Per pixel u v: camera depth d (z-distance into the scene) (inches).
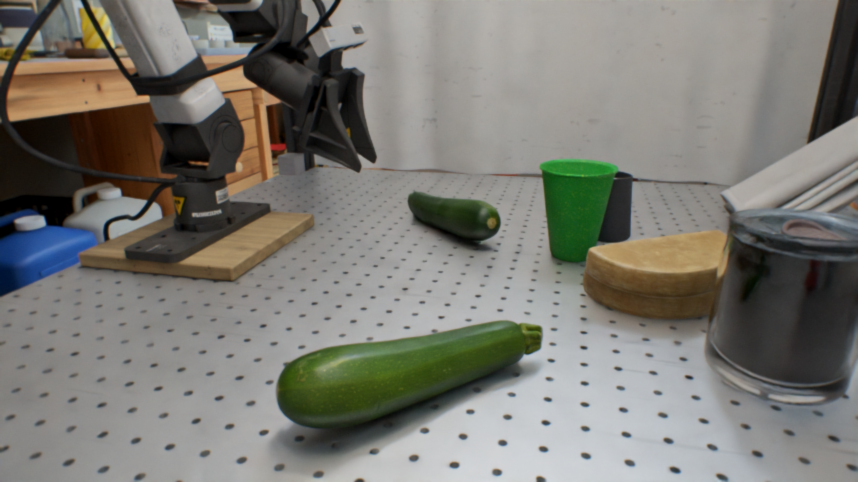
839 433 13.57
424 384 14.05
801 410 14.43
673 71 35.86
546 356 17.03
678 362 16.64
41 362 16.98
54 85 46.97
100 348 17.73
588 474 12.36
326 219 30.59
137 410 14.69
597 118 37.80
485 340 15.42
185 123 24.02
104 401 15.08
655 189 36.10
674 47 35.42
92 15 21.32
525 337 16.05
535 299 20.81
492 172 40.71
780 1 33.12
